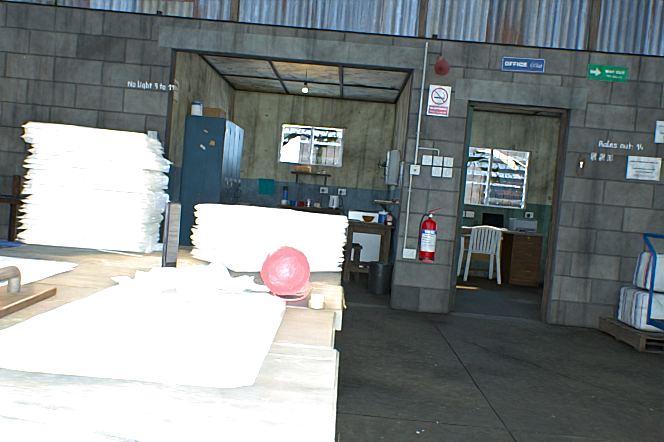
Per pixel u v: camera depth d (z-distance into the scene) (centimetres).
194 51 589.1
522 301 717.9
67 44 584.7
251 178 950.3
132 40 583.0
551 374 397.4
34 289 94.9
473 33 584.0
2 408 49.2
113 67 584.3
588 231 578.7
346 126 944.3
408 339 460.9
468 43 575.8
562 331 551.4
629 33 580.1
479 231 871.9
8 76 586.9
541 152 938.5
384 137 943.3
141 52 583.2
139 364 65.6
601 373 412.5
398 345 438.5
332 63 586.1
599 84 574.2
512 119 937.9
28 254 144.2
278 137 947.2
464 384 356.3
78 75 585.3
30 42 585.4
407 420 288.5
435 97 577.6
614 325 542.4
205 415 52.8
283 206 898.2
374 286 670.7
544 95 575.2
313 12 585.8
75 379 59.3
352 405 302.4
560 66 574.3
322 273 157.2
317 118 944.8
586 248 579.4
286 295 118.4
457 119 578.2
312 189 948.6
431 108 578.0
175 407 54.1
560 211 578.9
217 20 583.0
